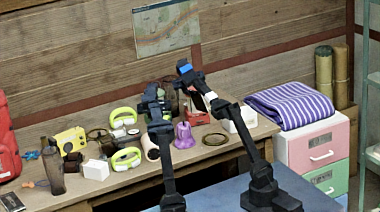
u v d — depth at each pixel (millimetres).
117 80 3187
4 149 2664
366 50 3036
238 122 2616
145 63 3228
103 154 2806
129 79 3217
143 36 3163
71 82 3073
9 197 2636
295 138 3138
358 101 3969
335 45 3682
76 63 3051
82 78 3093
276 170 2892
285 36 3586
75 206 2649
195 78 2737
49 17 2910
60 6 2915
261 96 3403
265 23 3491
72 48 3015
